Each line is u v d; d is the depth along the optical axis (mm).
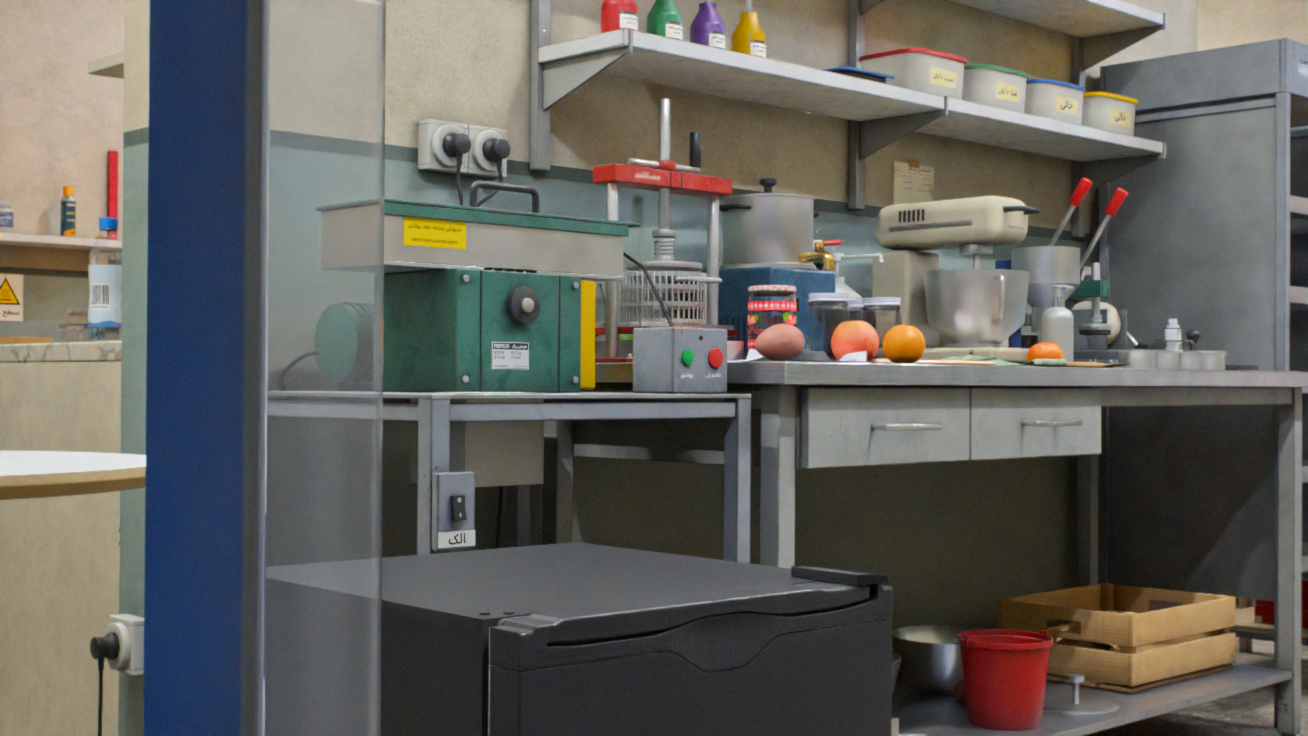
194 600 248
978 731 3055
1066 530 4162
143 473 1636
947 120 3523
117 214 6048
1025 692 3058
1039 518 4076
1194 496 4026
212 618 244
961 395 2796
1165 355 3368
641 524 3124
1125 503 4164
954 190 3829
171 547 253
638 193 3120
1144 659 3457
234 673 239
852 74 3186
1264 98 3973
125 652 2497
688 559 1813
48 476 1510
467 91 2836
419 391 2386
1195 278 4030
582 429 2892
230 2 242
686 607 1435
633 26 2914
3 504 2997
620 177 2761
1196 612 3614
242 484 238
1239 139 3950
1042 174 4088
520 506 2840
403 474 2741
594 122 3041
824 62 3502
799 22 3445
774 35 3390
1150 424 4115
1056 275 3535
